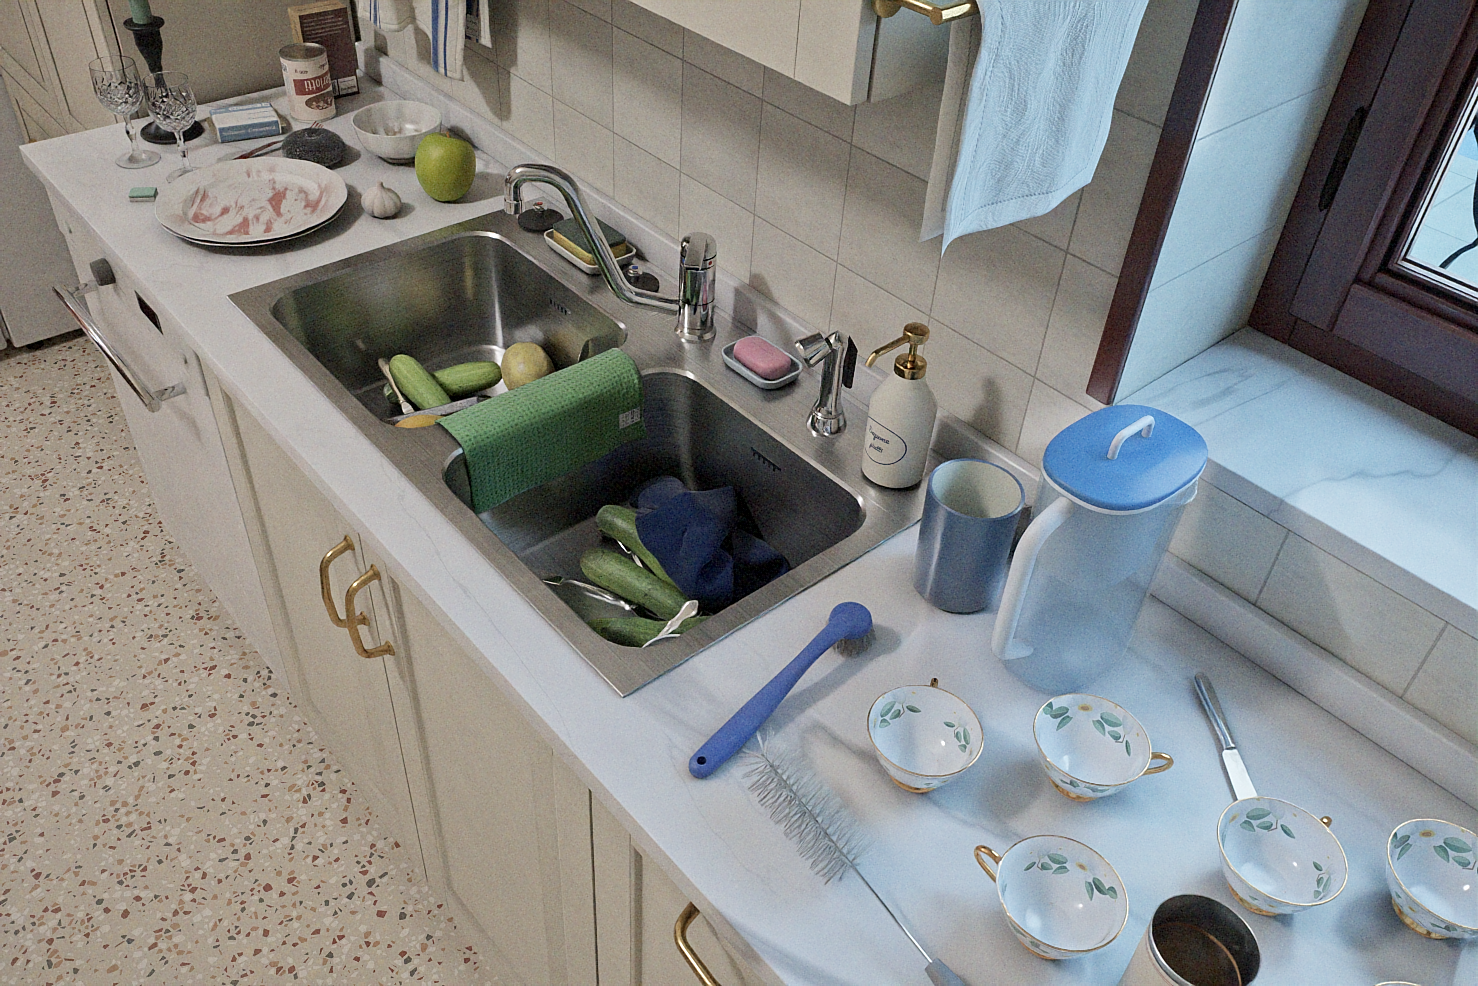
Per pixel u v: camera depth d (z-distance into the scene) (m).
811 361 1.358
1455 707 1.067
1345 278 1.232
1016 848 0.952
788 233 1.504
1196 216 1.123
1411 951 0.962
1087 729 1.084
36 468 2.685
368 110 1.945
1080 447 1.031
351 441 1.384
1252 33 1.011
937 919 0.961
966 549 1.162
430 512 1.299
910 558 1.283
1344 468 1.159
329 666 1.776
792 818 1.027
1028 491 1.335
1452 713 1.072
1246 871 0.998
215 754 2.127
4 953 1.830
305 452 1.365
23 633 2.317
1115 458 1.019
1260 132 1.121
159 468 2.196
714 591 1.418
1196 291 1.215
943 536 1.166
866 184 1.367
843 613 1.165
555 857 1.320
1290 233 1.273
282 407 1.426
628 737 1.083
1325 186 1.210
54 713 2.177
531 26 1.759
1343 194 1.200
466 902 1.703
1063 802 1.054
